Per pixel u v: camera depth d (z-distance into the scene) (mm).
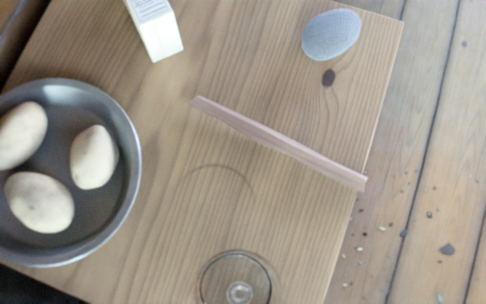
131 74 739
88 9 781
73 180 674
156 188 674
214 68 745
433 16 1697
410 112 1561
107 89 729
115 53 752
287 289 625
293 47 760
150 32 684
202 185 677
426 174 1482
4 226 644
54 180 643
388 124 1545
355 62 752
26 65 742
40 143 678
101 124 707
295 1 791
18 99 693
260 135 685
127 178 662
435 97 1581
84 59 747
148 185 675
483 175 1481
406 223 1428
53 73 738
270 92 731
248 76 741
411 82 1601
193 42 761
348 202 671
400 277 1364
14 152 645
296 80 739
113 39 761
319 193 675
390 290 1349
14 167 678
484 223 1423
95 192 668
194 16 778
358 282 1359
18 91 691
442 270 1371
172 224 655
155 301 615
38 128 665
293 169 688
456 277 1362
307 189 677
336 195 674
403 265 1377
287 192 675
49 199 618
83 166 639
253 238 650
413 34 1668
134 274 628
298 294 622
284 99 727
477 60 1634
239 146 699
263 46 760
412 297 1341
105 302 612
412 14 1698
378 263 1380
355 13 760
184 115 716
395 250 1394
